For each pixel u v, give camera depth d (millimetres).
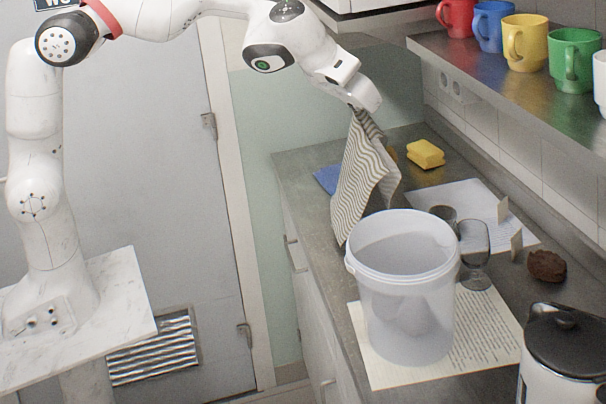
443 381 983
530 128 905
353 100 1219
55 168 1205
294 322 2038
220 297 1963
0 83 1694
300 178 1690
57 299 1236
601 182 1134
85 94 1747
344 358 1191
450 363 1016
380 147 1293
